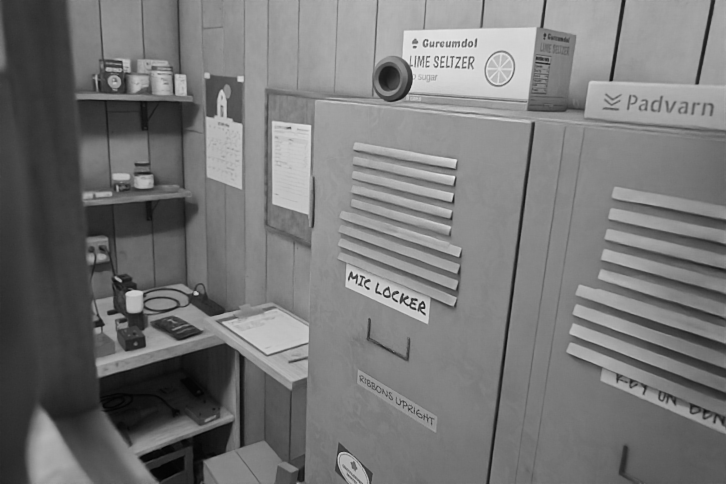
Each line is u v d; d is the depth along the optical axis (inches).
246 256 87.77
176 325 85.11
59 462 12.88
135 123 93.16
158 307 93.70
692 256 23.45
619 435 27.03
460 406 34.36
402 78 37.60
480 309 32.21
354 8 62.51
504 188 29.93
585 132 26.25
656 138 23.98
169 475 100.08
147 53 91.92
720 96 23.87
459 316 33.45
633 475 26.78
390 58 38.09
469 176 31.52
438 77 40.02
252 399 92.69
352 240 39.82
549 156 27.76
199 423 91.30
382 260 37.51
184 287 102.91
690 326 23.87
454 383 34.47
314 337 44.95
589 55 43.94
